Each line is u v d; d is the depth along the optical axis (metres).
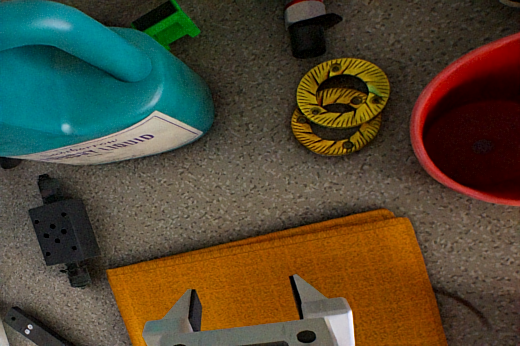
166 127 0.290
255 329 0.146
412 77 0.278
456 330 0.293
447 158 0.272
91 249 0.404
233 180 0.349
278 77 0.318
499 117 0.254
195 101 0.295
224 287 0.353
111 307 0.422
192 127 0.315
